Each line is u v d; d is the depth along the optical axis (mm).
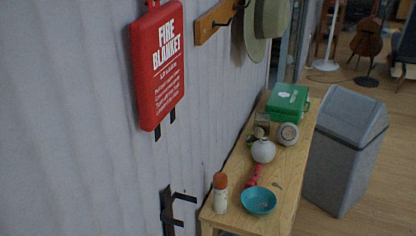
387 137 3189
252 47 1379
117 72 653
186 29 904
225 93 1392
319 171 2349
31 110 501
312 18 4304
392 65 3917
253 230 1247
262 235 1231
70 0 508
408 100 3731
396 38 4062
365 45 4251
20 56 462
